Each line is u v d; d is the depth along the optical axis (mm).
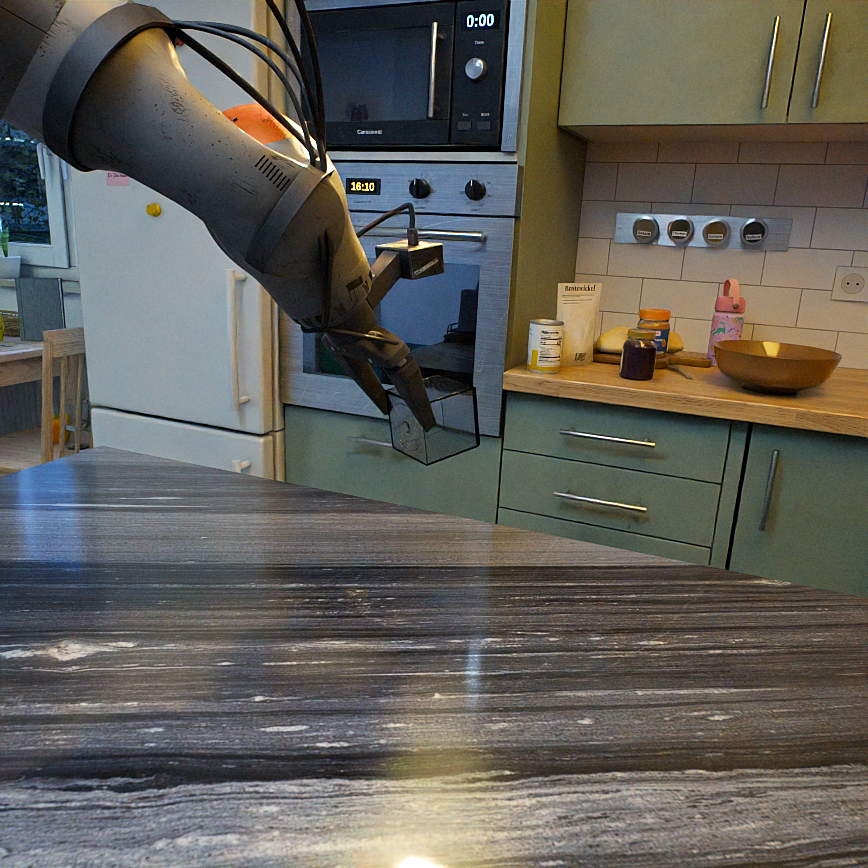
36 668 720
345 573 943
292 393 1890
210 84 1698
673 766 626
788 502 1492
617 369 1730
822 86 1510
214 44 1671
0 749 610
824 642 832
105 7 554
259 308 1791
